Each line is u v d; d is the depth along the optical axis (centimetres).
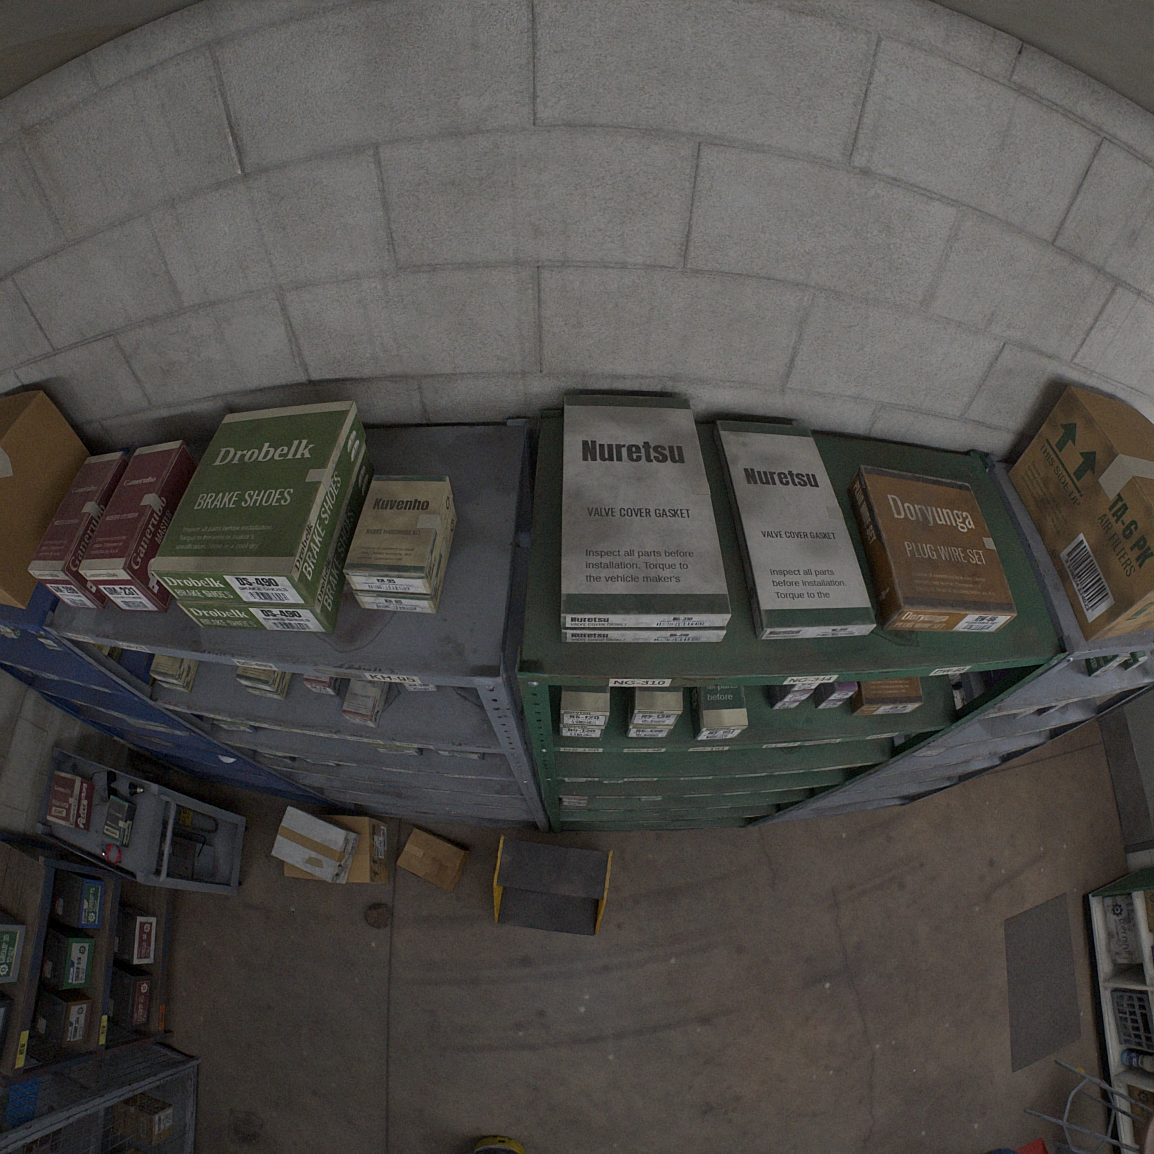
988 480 85.1
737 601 69.9
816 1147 128.0
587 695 82.4
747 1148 132.5
